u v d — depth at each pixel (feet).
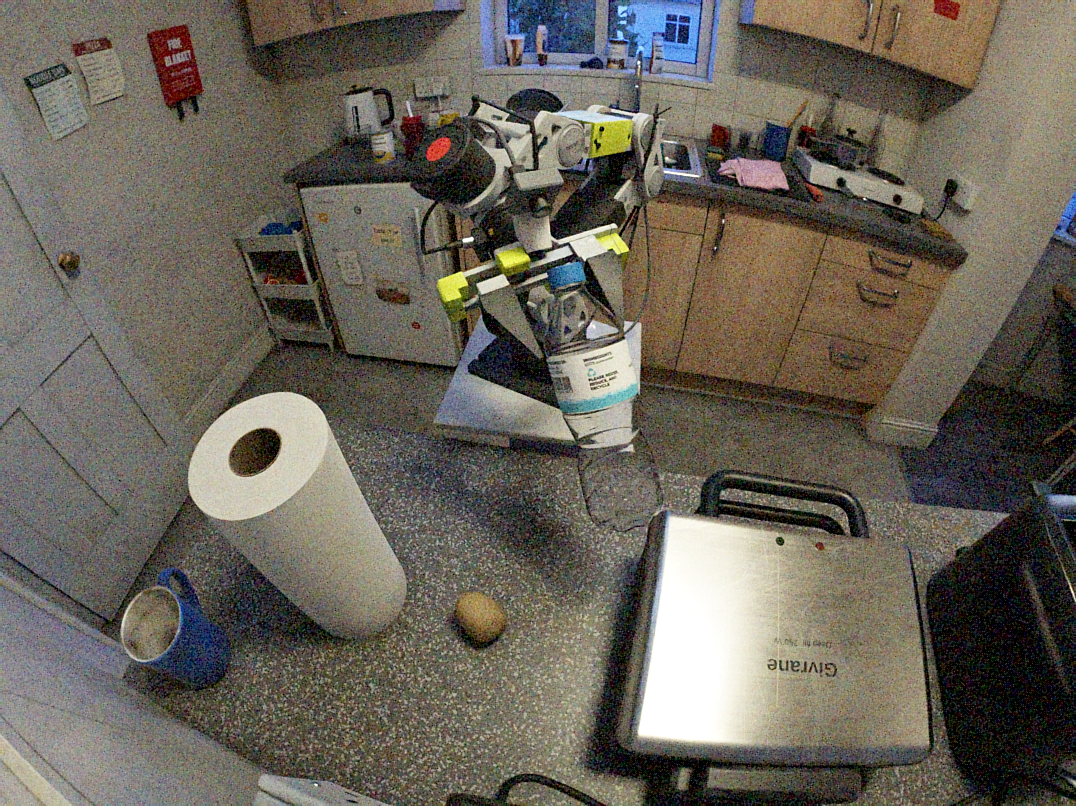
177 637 1.012
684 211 4.462
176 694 1.132
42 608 1.444
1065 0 1.779
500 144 1.360
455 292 1.160
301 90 5.704
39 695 0.480
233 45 4.499
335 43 5.133
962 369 4.608
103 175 3.407
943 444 5.687
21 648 0.642
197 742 0.900
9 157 2.100
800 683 0.948
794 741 0.849
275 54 5.260
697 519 1.298
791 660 0.991
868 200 4.346
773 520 1.503
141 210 4.070
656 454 5.680
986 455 5.501
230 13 4.198
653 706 0.945
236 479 0.880
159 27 3.330
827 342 5.119
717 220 4.443
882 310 4.606
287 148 6.376
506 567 1.561
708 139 5.399
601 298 1.213
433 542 1.622
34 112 2.408
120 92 3.205
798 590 1.124
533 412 1.937
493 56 5.489
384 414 6.128
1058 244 4.546
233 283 6.015
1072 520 0.874
